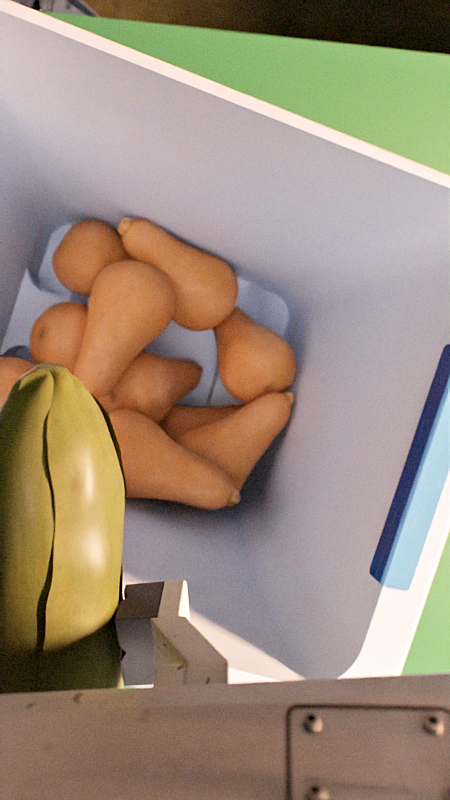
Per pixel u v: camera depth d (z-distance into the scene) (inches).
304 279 19.78
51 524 4.63
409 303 13.43
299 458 17.43
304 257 17.32
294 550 15.61
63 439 4.70
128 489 16.83
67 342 18.38
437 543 10.98
